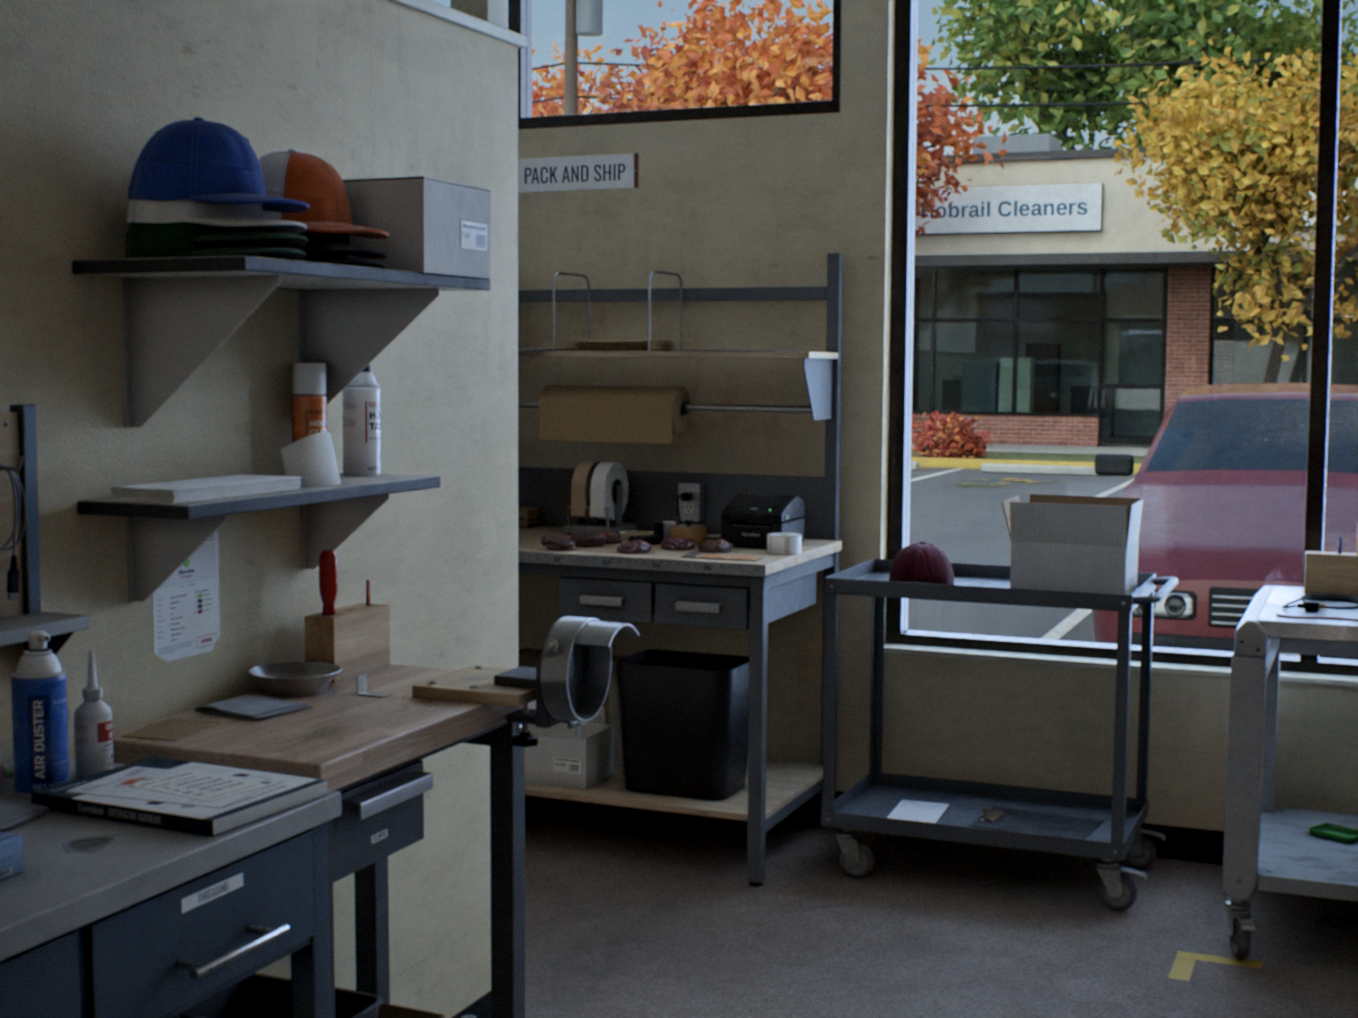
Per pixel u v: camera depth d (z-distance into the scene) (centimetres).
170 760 220.6
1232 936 409.4
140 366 248.7
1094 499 474.7
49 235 233.4
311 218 254.8
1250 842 408.1
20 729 207.6
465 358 341.1
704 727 477.9
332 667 281.4
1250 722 406.1
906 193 516.0
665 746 483.4
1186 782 490.0
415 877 330.7
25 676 207.0
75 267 237.1
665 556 471.0
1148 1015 374.1
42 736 207.7
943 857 494.4
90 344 241.8
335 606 301.8
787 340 527.0
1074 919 439.3
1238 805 408.6
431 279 270.3
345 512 288.8
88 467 242.4
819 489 518.8
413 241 267.5
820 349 523.1
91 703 218.1
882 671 513.6
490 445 352.1
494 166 349.0
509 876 287.1
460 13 330.9
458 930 347.2
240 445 274.8
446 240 273.5
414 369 323.3
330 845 235.8
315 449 269.8
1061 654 508.3
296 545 290.2
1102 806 491.2
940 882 470.5
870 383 517.7
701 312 537.4
